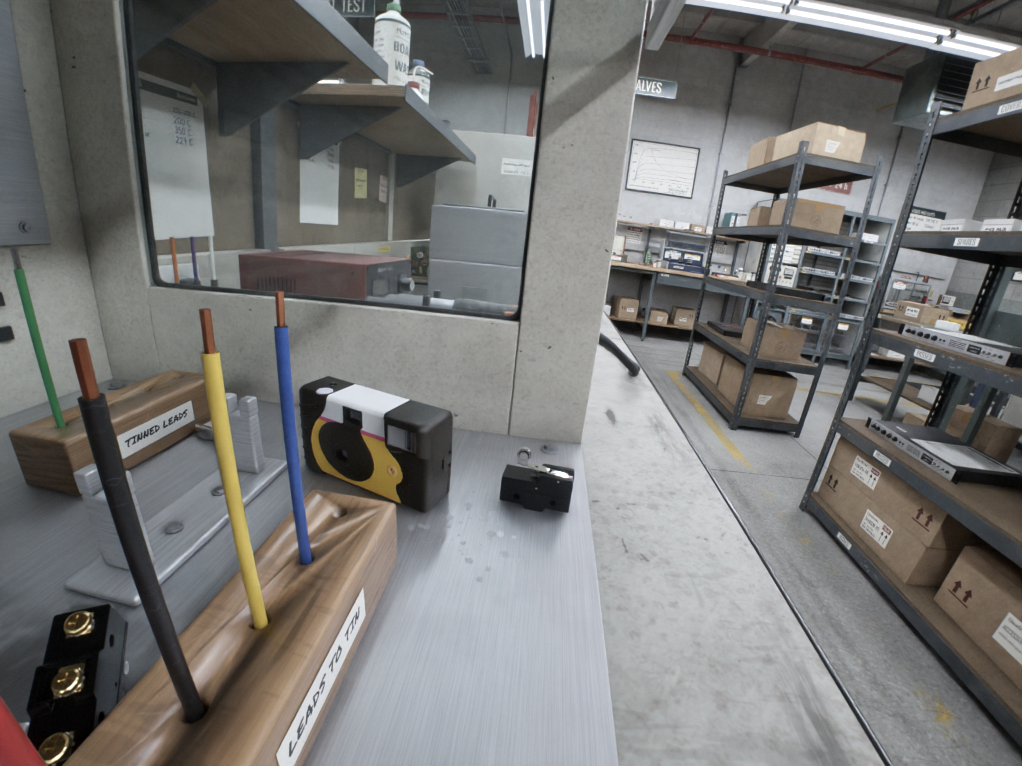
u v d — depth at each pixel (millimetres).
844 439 1766
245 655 128
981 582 1127
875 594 1422
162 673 118
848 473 1712
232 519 123
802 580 1477
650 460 390
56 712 110
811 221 2421
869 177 2282
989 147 1377
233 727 107
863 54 4345
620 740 156
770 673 188
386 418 261
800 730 162
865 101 4607
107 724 102
